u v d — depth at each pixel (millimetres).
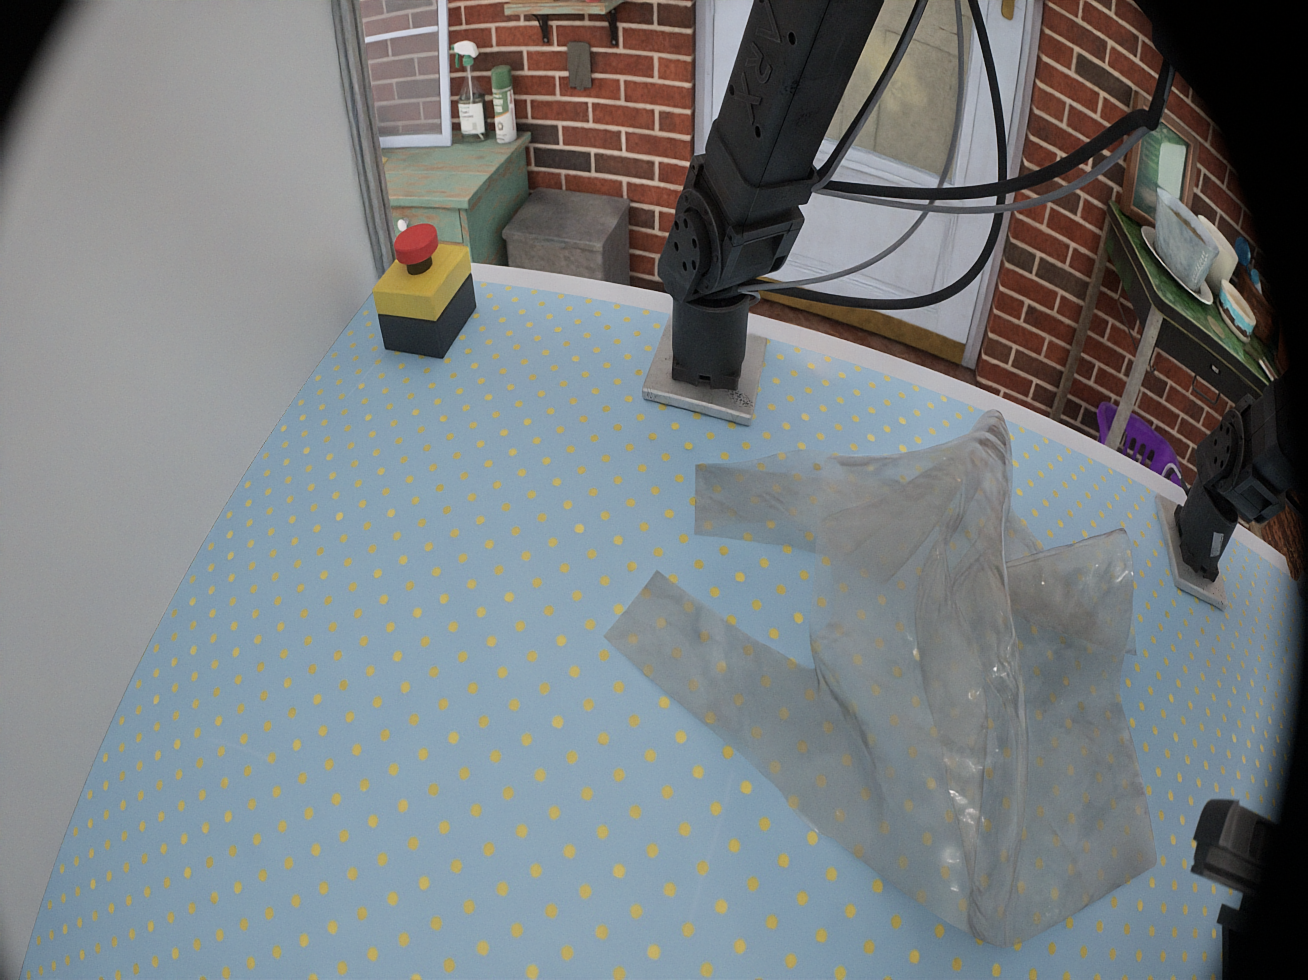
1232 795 294
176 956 296
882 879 319
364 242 603
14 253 226
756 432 498
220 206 406
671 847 339
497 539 453
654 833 344
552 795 357
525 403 525
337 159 528
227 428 474
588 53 1696
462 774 365
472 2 1686
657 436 499
